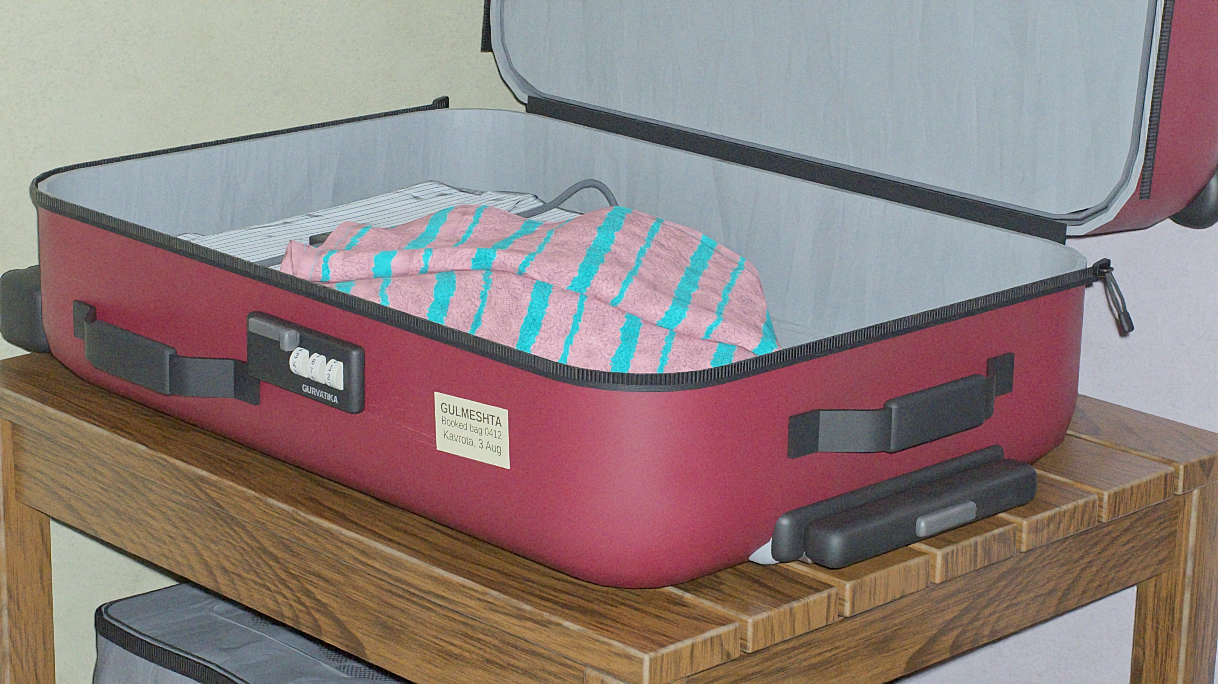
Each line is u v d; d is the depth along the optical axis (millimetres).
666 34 2112
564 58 2190
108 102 2125
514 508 1638
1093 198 1856
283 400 1779
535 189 2219
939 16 1931
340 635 1784
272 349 1759
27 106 2078
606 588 1660
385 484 1728
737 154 2067
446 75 2347
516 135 2220
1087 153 1856
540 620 1626
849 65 1991
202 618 2072
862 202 1981
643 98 2135
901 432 1662
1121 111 1834
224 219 2101
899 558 1716
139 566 2239
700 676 1633
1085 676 2122
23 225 2098
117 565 2224
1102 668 2110
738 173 2061
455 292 1870
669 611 1629
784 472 1647
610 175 2156
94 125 2121
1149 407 2037
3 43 2053
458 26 2344
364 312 1702
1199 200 1907
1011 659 2171
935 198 1942
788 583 1674
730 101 2073
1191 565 1943
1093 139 1851
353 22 2268
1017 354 1774
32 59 2072
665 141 2118
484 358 1634
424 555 1705
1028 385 1789
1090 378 2070
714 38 2079
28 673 2074
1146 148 1817
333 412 1744
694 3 2089
